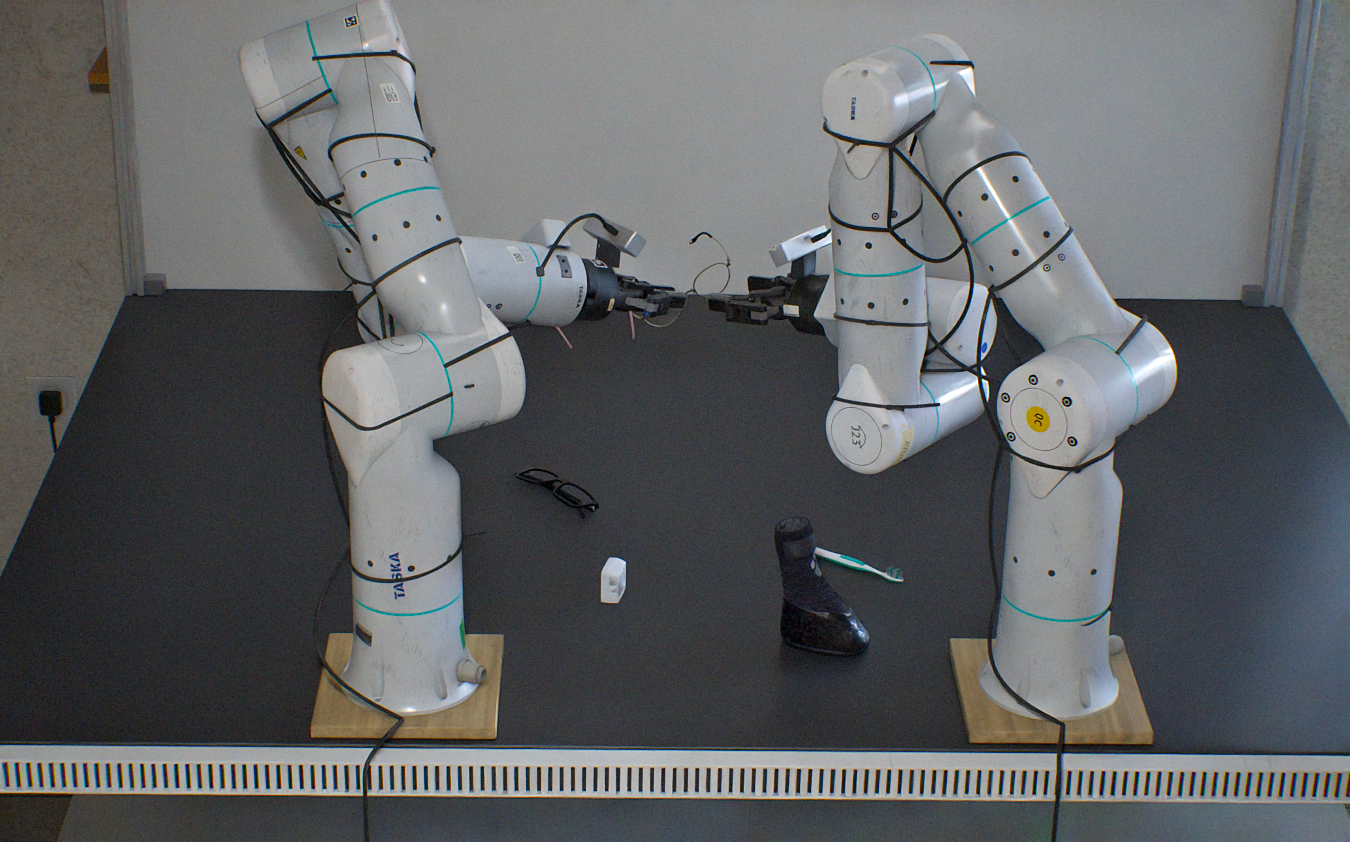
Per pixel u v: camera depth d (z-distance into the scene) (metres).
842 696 3.021
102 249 4.315
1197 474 3.551
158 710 2.972
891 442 2.977
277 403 3.712
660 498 3.464
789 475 3.531
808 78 3.946
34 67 4.181
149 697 2.997
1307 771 2.902
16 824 3.988
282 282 4.081
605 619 3.173
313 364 3.835
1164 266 4.081
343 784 2.900
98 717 2.957
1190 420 3.705
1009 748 2.926
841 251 2.952
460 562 2.935
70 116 4.217
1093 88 3.956
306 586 3.236
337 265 4.070
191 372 3.803
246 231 4.044
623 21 3.906
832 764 2.897
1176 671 3.082
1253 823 3.626
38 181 4.264
